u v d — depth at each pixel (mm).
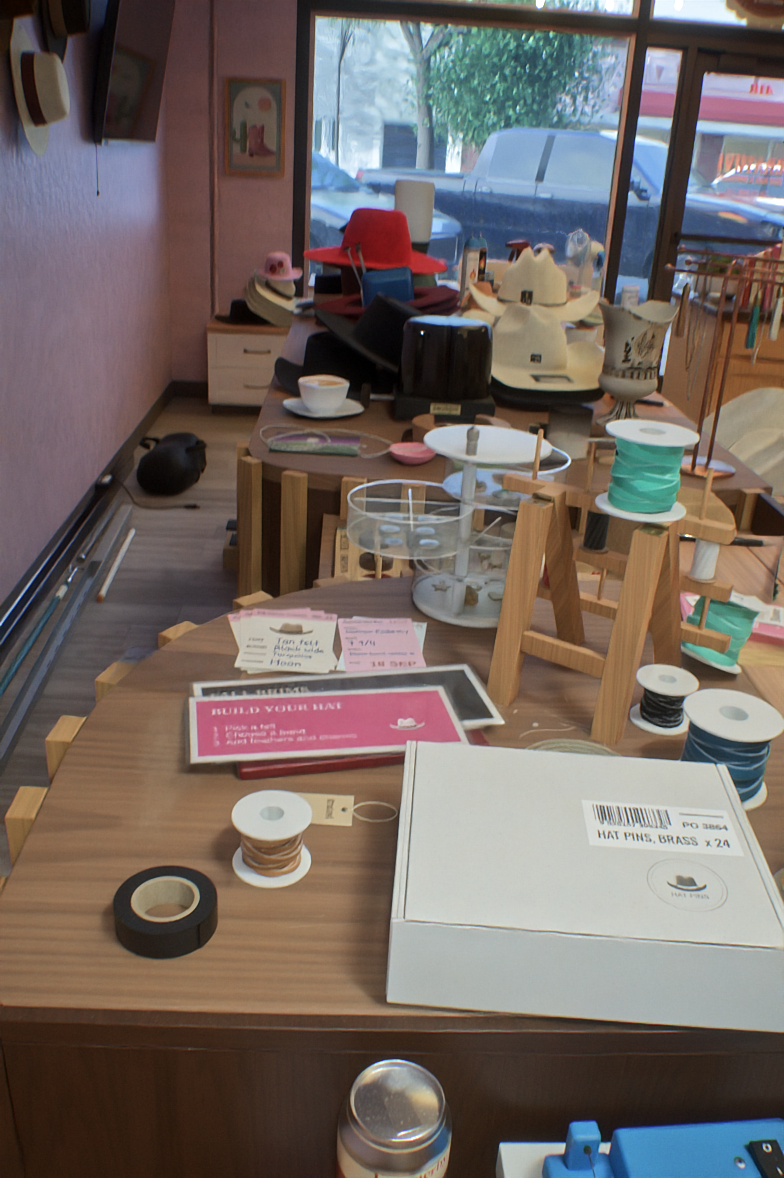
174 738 799
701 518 801
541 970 544
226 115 5380
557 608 954
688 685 840
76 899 624
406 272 2483
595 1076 565
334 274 3127
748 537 1307
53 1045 543
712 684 930
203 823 702
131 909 592
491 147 10991
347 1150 488
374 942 605
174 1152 582
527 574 839
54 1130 572
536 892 568
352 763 769
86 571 3450
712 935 542
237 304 5456
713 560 839
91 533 3866
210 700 826
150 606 3296
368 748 773
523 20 5273
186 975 572
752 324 1627
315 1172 593
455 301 2535
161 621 3199
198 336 5809
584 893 569
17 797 718
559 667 946
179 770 759
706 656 927
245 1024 543
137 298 4817
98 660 2941
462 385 1978
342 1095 565
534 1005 551
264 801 663
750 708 762
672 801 656
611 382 1983
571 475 1726
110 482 4153
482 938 540
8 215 2923
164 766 763
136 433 4920
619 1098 574
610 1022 557
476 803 643
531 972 545
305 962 587
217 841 685
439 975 549
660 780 678
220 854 672
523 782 668
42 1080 554
